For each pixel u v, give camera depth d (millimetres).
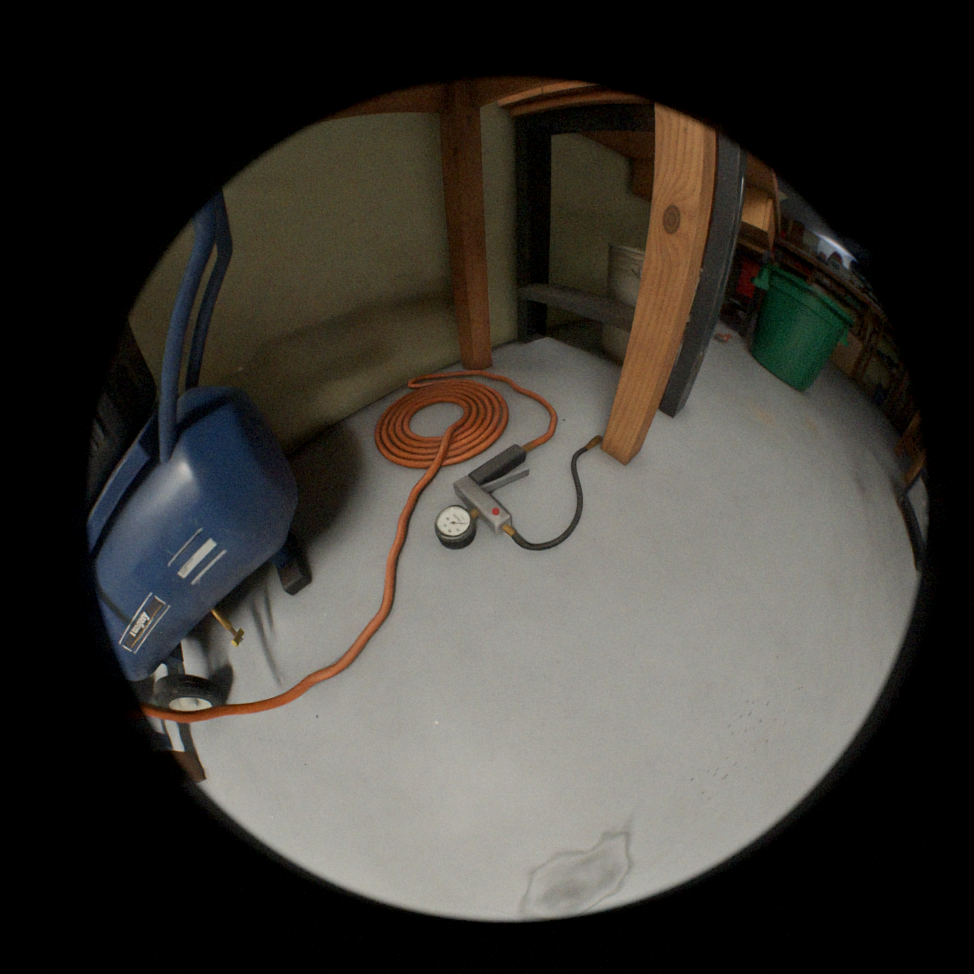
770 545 401
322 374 528
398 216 378
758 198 263
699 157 86
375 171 255
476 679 314
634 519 452
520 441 565
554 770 237
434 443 547
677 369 532
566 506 470
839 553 359
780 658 271
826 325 501
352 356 557
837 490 477
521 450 505
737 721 231
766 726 208
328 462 550
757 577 367
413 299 563
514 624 359
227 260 121
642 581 386
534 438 570
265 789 149
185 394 148
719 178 155
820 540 390
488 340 686
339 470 534
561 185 505
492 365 763
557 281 810
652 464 526
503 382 703
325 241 323
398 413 618
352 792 195
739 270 2261
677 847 115
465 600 380
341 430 615
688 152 89
